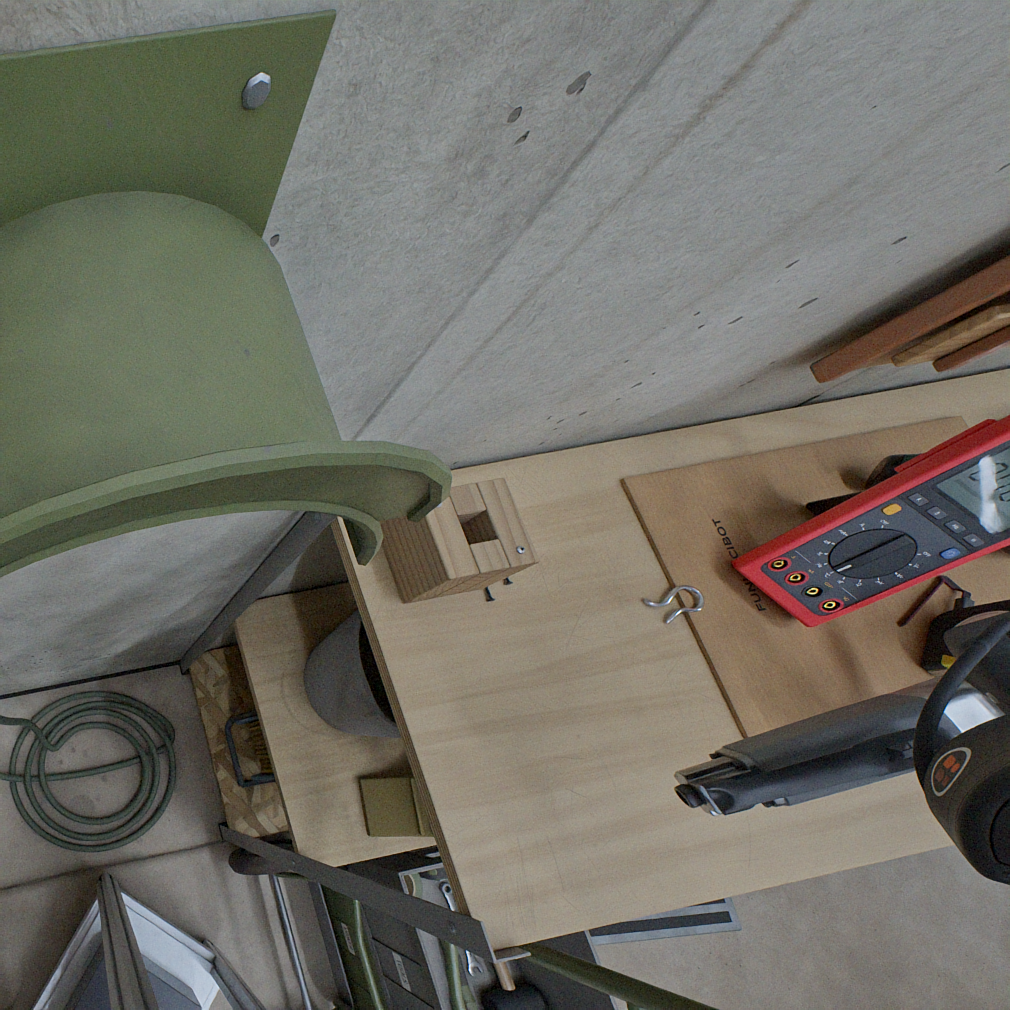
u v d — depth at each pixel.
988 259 0.425
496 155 0.262
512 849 0.501
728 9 0.222
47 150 0.219
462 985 1.065
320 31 0.199
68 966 1.169
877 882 1.356
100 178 0.233
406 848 0.879
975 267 0.432
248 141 0.230
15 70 0.192
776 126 0.277
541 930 0.485
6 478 0.224
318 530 0.618
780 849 0.502
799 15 0.229
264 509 0.207
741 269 0.379
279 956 1.311
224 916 1.331
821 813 0.510
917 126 0.294
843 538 0.494
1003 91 0.284
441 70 0.222
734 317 0.433
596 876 0.496
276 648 0.957
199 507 0.199
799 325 0.464
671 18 0.221
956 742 0.231
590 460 0.598
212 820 1.385
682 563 0.564
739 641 0.544
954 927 1.332
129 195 0.240
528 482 0.591
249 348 0.233
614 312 0.397
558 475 0.593
